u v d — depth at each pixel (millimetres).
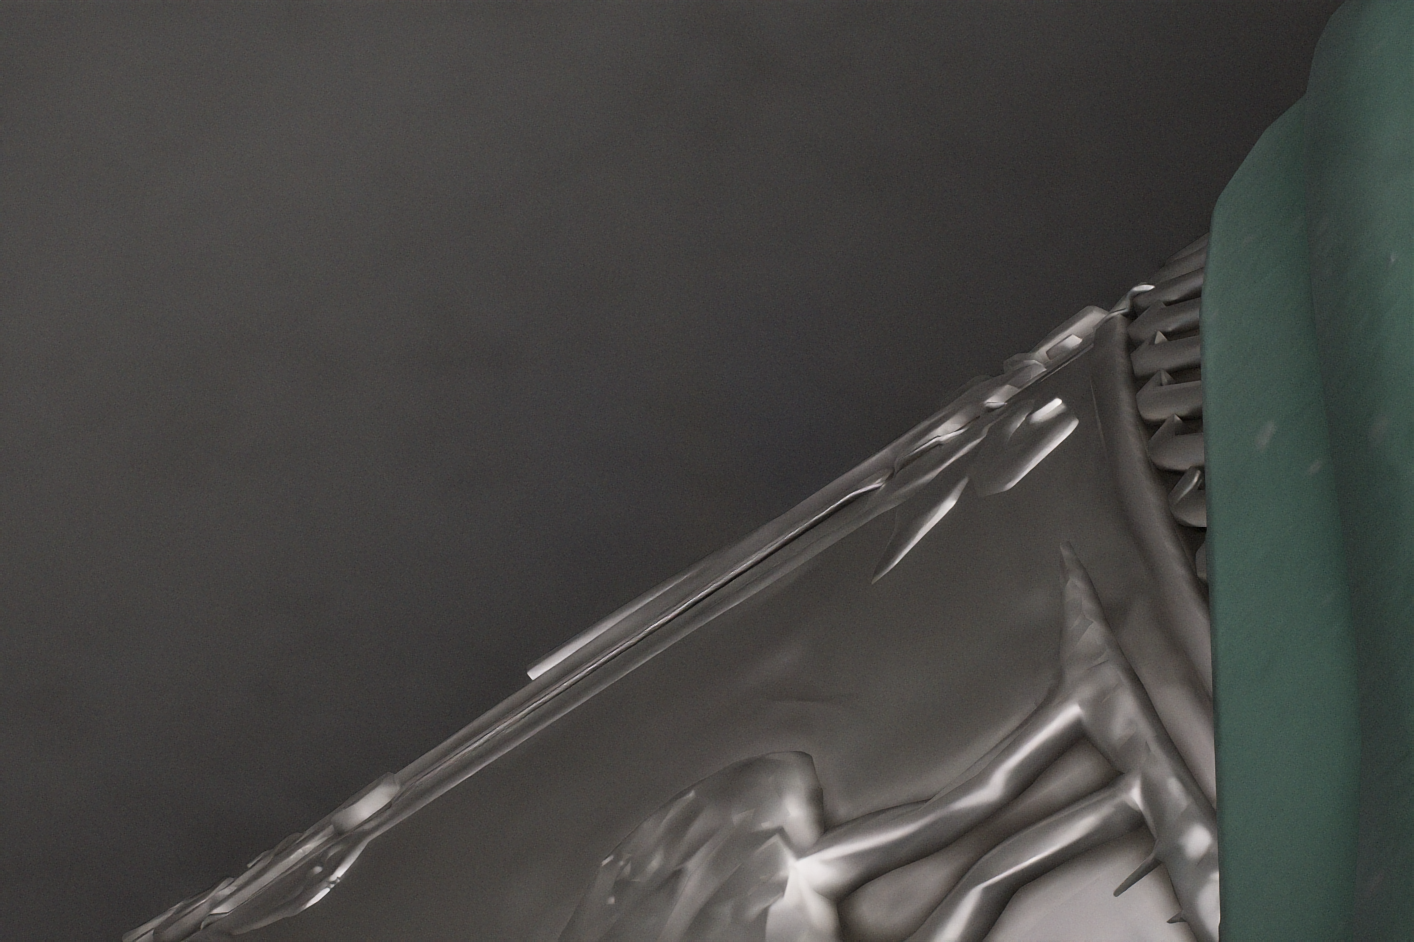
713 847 78
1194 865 73
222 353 95
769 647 83
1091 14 89
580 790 84
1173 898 73
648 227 93
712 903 77
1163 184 93
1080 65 90
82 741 104
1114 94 91
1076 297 95
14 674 102
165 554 99
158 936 95
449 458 98
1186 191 93
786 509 100
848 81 90
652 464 98
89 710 103
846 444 98
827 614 82
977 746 76
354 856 89
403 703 104
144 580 100
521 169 91
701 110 90
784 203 93
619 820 82
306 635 102
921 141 92
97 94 89
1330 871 52
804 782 78
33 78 88
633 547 100
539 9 88
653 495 99
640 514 100
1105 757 75
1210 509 60
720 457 98
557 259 93
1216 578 59
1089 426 80
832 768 78
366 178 91
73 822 106
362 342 95
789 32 89
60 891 108
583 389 96
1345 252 60
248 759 105
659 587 93
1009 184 93
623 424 97
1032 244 94
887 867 76
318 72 89
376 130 90
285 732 104
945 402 89
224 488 98
